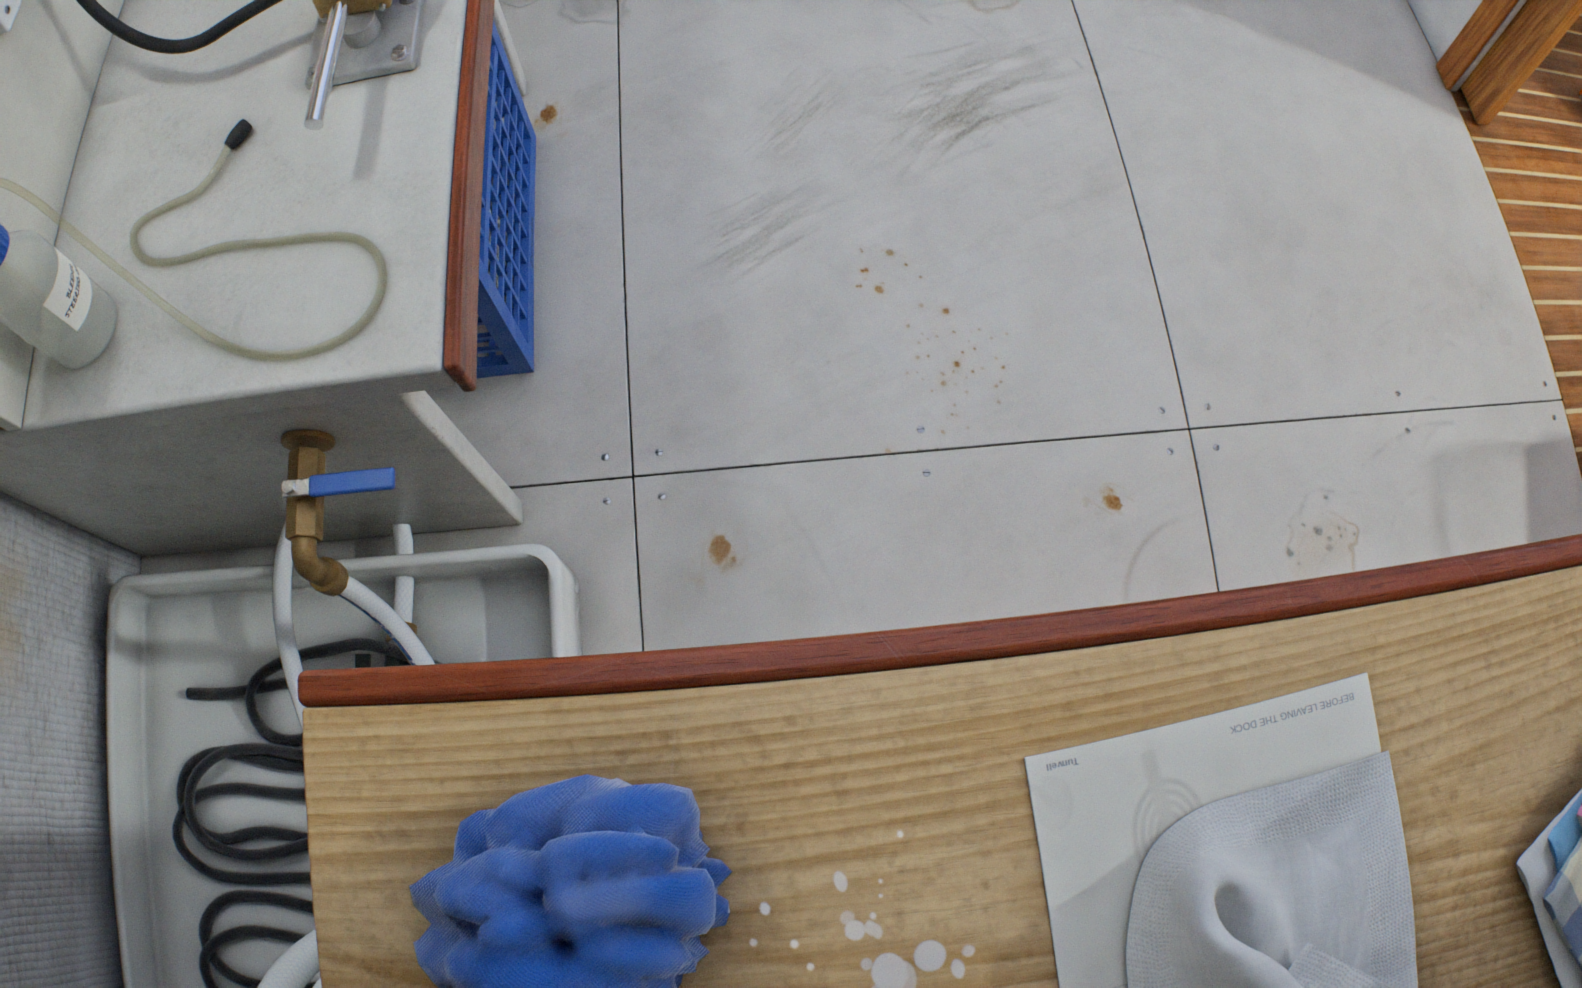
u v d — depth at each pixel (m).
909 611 1.112
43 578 0.945
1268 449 1.147
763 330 1.206
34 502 0.918
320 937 0.333
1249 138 1.268
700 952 0.322
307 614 1.095
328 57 0.717
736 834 0.341
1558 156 1.264
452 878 0.300
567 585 1.061
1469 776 0.332
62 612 0.974
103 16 0.727
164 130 0.796
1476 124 1.278
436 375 0.728
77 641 0.997
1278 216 1.233
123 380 0.728
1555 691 0.338
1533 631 0.346
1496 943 0.311
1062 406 1.169
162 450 0.823
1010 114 1.280
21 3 0.675
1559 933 0.300
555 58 1.330
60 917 0.863
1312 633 0.351
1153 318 1.196
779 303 1.215
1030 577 1.117
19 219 0.712
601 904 0.288
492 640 1.081
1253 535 1.120
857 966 0.327
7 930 0.768
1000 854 0.336
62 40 0.750
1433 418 1.150
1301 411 1.159
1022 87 1.293
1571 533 1.099
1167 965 0.305
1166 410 1.164
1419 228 1.227
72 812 0.931
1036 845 0.336
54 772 0.912
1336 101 1.286
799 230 1.240
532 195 1.253
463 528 1.146
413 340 0.725
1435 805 0.330
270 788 1.030
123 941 0.932
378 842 0.343
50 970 0.820
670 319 1.214
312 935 0.528
